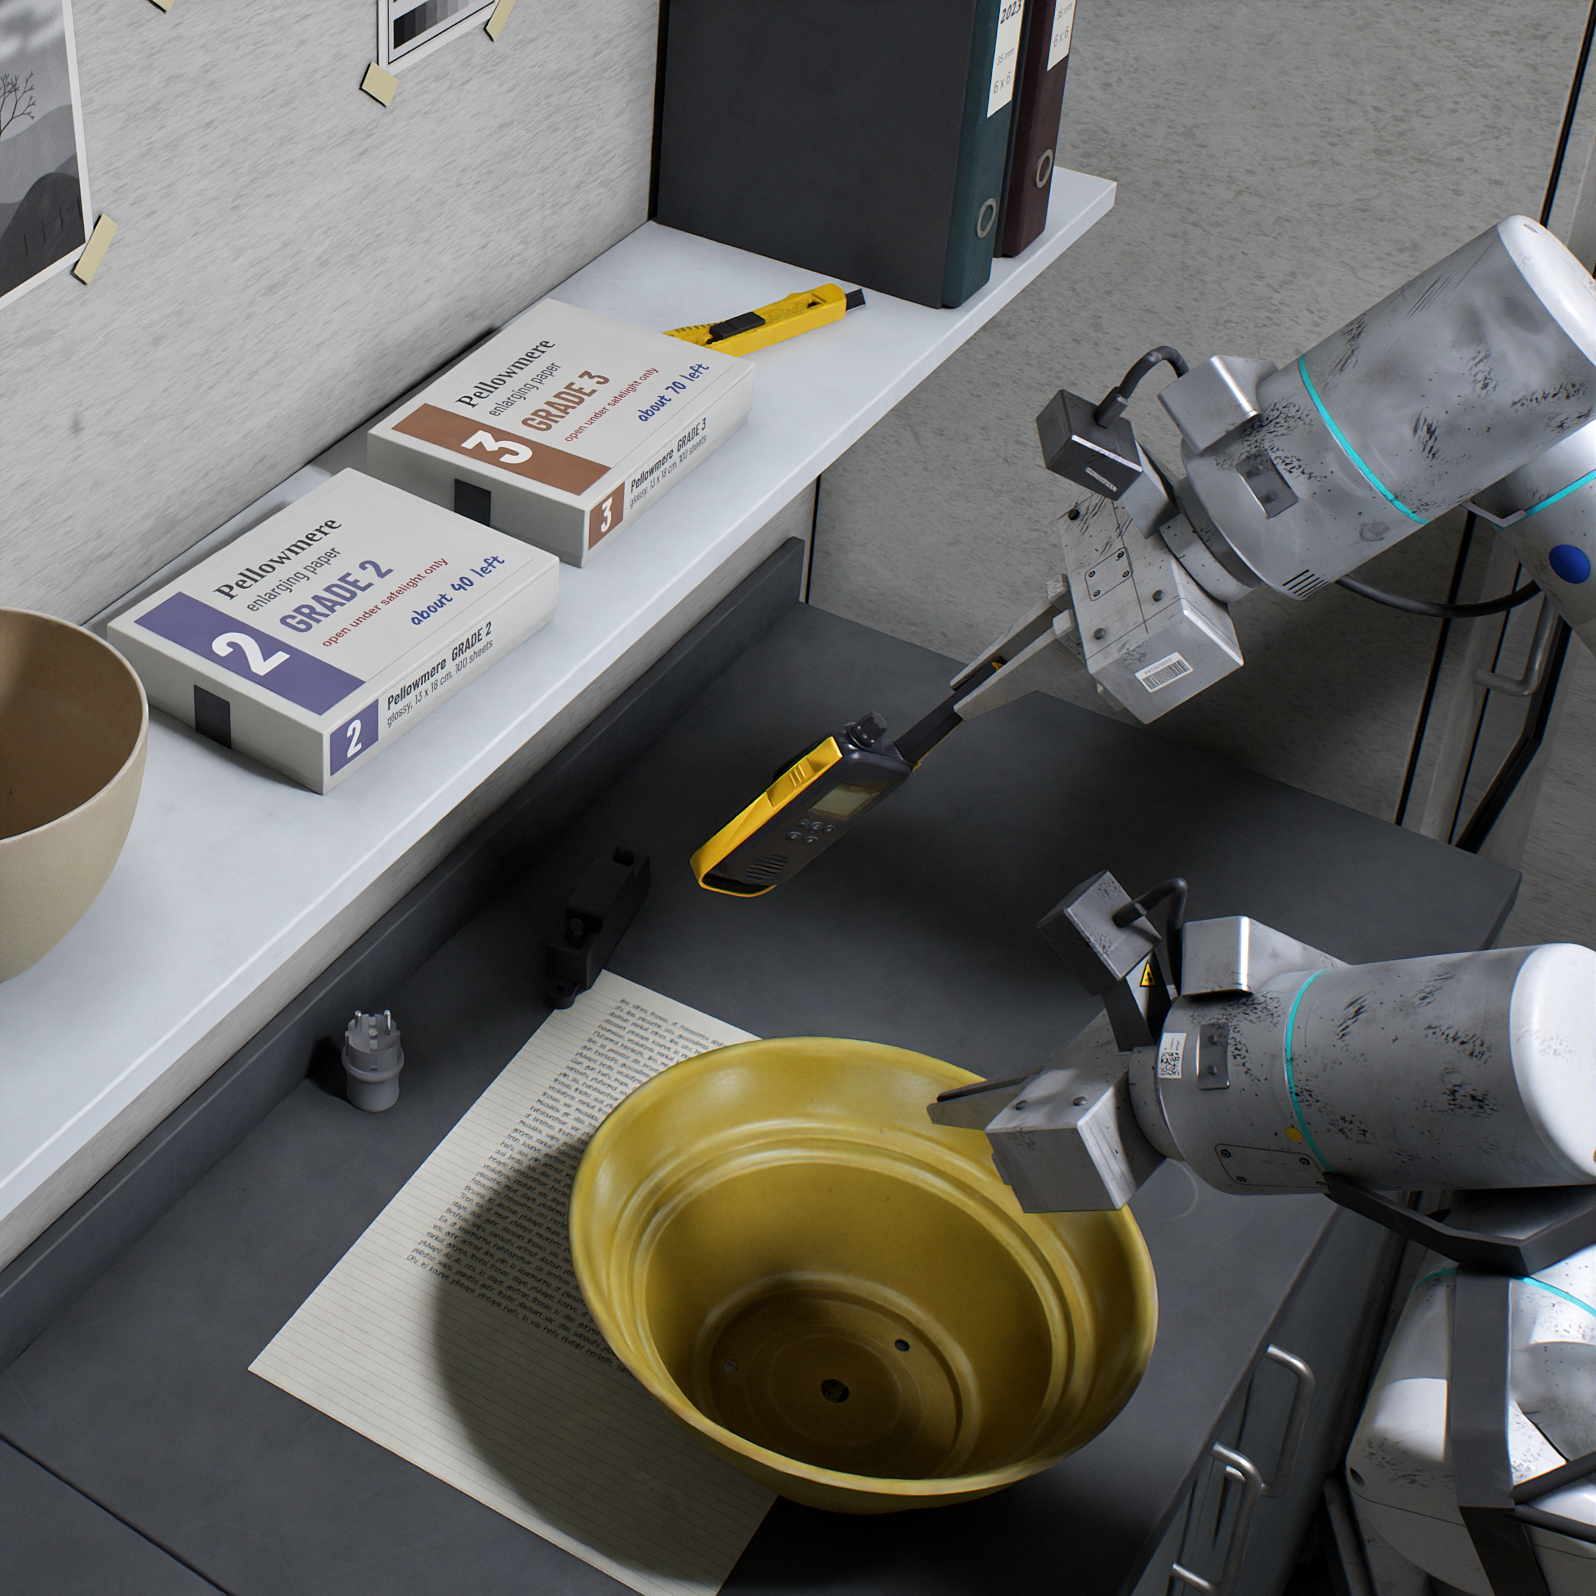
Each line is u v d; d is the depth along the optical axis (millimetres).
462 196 1651
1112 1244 1508
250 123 1448
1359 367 1256
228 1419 1563
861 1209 1620
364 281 1589
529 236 1734
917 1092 1615
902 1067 1616
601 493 1481
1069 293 2030
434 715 1378
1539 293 1205
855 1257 1621
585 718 2025
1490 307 1218
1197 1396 1558
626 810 2030
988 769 2061
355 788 1328
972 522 2170
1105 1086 1281
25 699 1274
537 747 1972
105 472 1437
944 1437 1534
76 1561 1484
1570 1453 1062
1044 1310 1525
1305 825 1994
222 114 1425
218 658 1357
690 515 1533
